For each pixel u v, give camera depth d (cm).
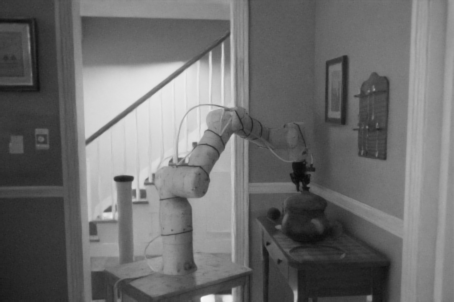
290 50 265.3
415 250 146.3
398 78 159.3
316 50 263.3
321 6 252.0
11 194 255.1
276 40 263.6
